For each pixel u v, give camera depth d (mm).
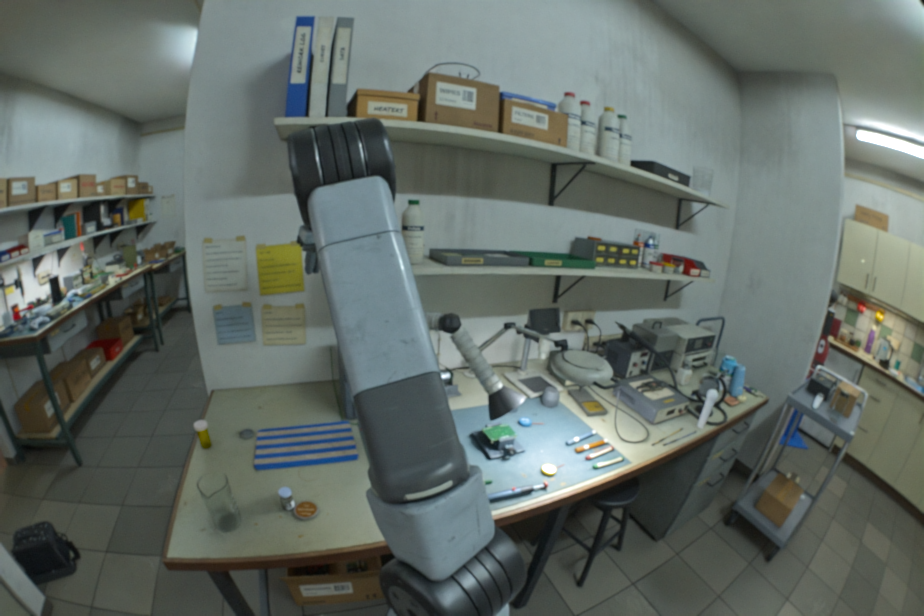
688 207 1615
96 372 2183
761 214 1607
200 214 958
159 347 3246
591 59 1152
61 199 1689
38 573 711
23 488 1124
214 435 931
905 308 1136
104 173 2592
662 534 1401
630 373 1413
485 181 1229
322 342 1252
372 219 344
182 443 1950
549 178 1302
